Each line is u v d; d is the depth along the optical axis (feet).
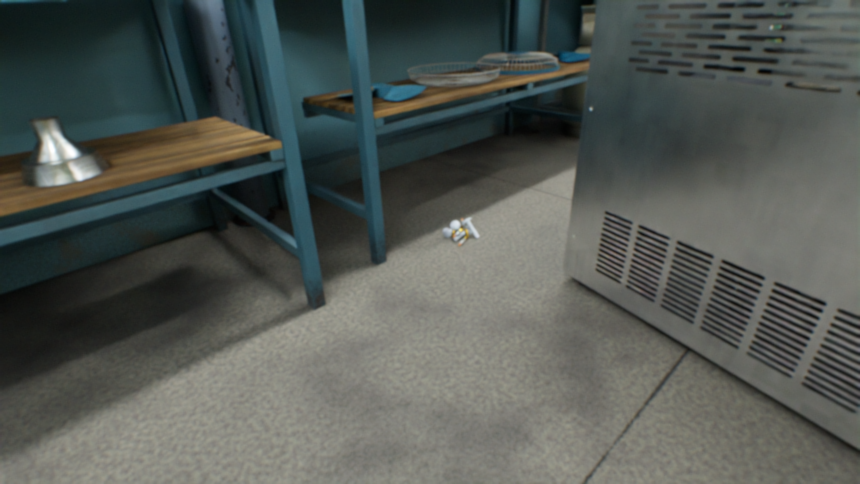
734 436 2.644
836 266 2.303
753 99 2.428
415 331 3.607
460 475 2.495
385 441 2.709
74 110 4.290
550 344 3.409
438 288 4.137
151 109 4.718
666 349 3.311
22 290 4.394
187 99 4.691
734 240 2.713
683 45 3.717
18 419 2.971
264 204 5.559
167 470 2.595
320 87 5.951
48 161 2.529
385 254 4.561
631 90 3.042
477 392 3.019
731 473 2.443
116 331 3.762
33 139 4.155
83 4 4.091
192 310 3.985
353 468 2.559
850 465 2.456
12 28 3.832
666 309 3.269
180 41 4.700
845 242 2.244
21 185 2.554
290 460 2.620
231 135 3.394
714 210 2.770
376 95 4.546
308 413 2.919
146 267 4.699
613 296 3.674
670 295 3.203
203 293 4.220
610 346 3.363
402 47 6.642
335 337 3.581
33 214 4.331
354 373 3.221
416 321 3.720
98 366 3.392
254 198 5.416
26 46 3.925
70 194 2.461
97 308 4.071
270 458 2.637
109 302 4.149
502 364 3.242
